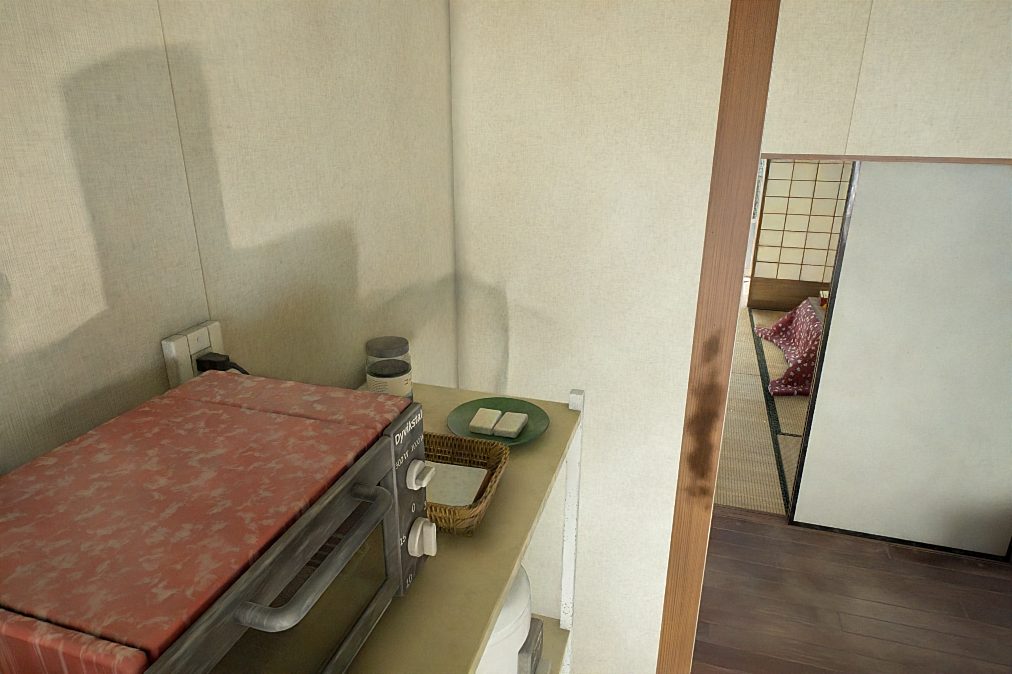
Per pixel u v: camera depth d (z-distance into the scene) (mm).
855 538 2853
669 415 1635
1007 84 1210
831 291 2562
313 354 1076
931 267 2427
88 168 648
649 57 1377
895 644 2288
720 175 1412
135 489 501
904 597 2509
